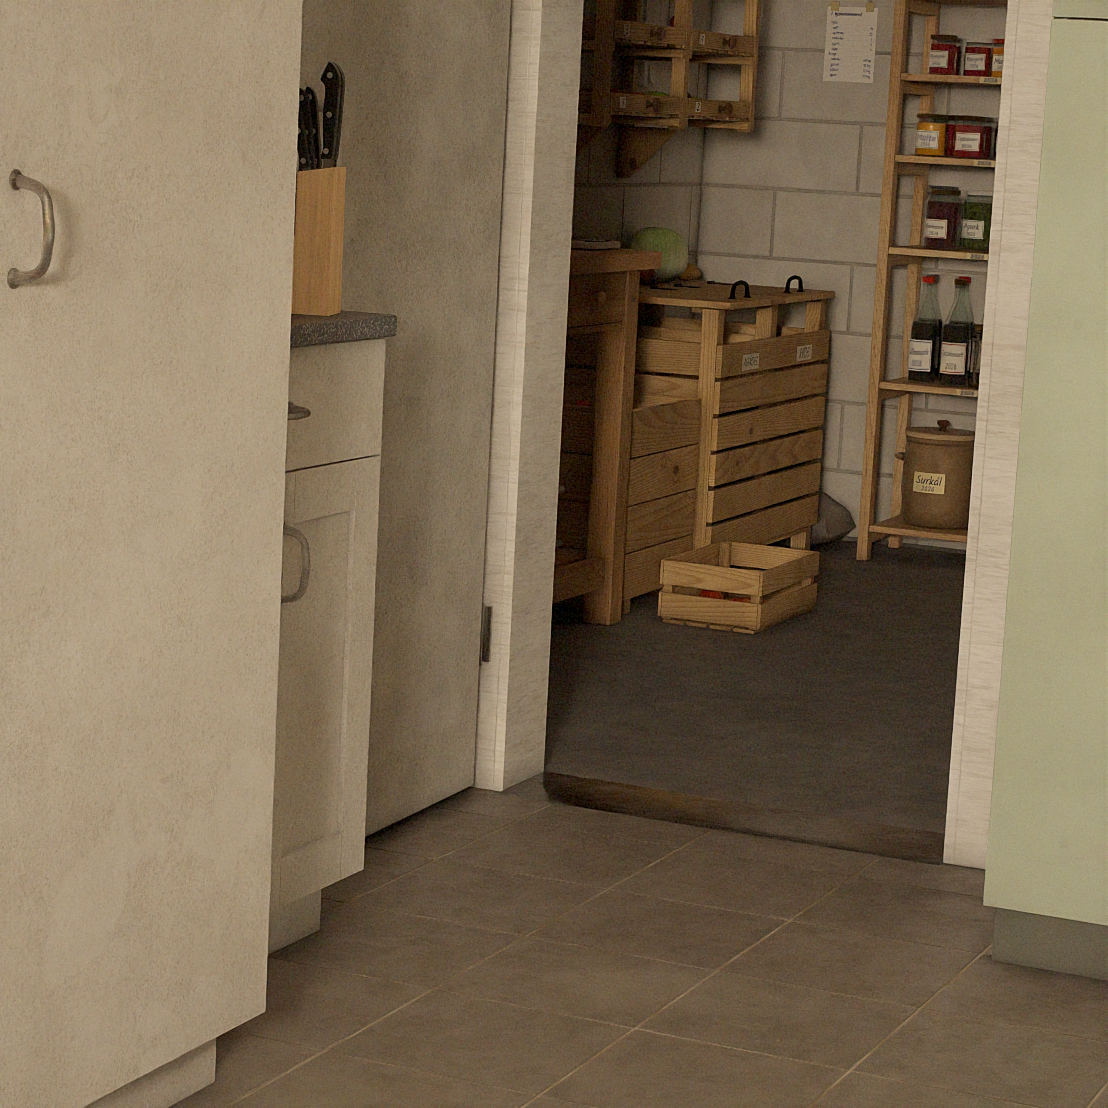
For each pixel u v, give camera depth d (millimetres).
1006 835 3993
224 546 3180
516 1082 3489
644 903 4311
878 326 7734
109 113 2875
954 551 8062
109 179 2889
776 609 6706
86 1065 3037
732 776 5175
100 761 2995
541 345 4905
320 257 3806
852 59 8015
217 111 3064
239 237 3135
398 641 4584
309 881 3896
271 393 3238
